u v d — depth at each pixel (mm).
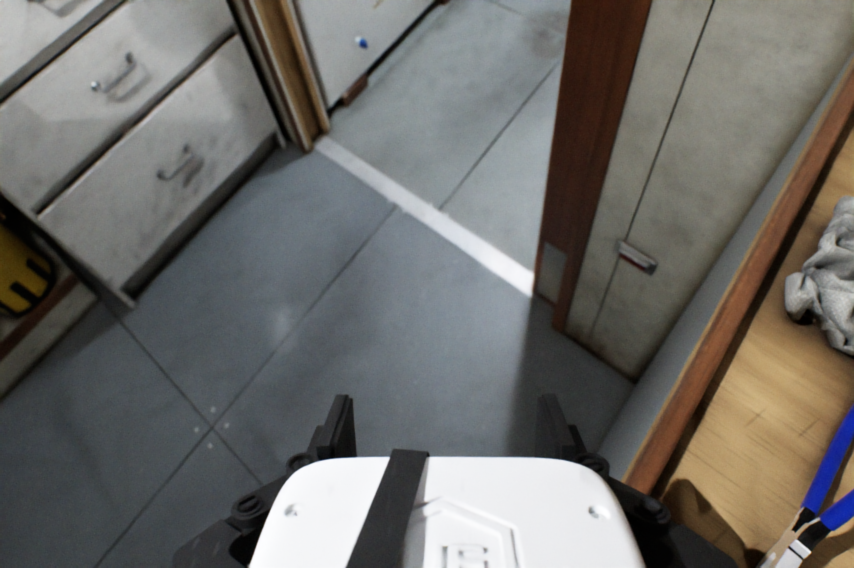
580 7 741
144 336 1540
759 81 599
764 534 299
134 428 1416
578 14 751
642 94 718
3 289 1416
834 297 325
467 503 135
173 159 1432
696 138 706
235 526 167
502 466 150
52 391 1503
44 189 1197
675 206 812
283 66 1500
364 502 138
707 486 314
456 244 1523
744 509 306
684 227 828
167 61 1288
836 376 331
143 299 1598
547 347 1352
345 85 1787
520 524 128
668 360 590
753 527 302
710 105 660
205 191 1573
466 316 1422
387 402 1349
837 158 399
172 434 1393
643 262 936
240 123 1558
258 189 1725
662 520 156
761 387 335
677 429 316
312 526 132
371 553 115
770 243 359
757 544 298
